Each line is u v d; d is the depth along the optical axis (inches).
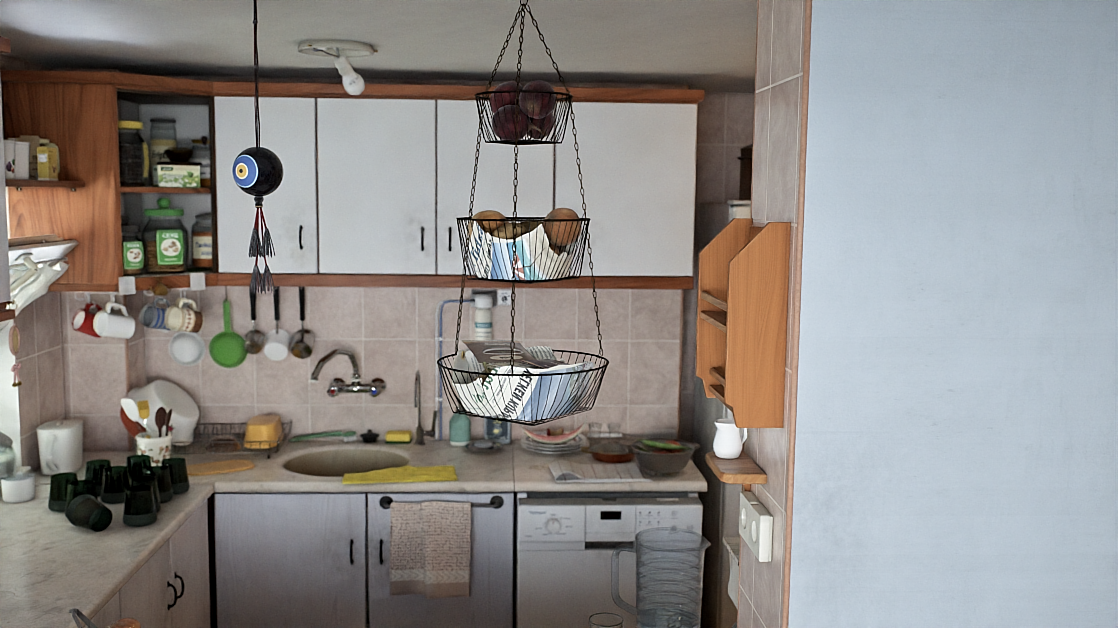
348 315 158.15
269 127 141.81
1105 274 72.32
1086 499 74.09
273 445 150.98
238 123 141.56
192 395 158.37
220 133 141.59
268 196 142.84
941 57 70.10
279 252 143.76
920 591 74.27
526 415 71.27
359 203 143.53
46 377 143.71
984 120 70.71
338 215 143.58
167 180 138.75
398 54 126.31
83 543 111.80
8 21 104.73
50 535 114.25
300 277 144.28
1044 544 74.32
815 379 72.17
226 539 137.69
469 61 132.23
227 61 135.18
